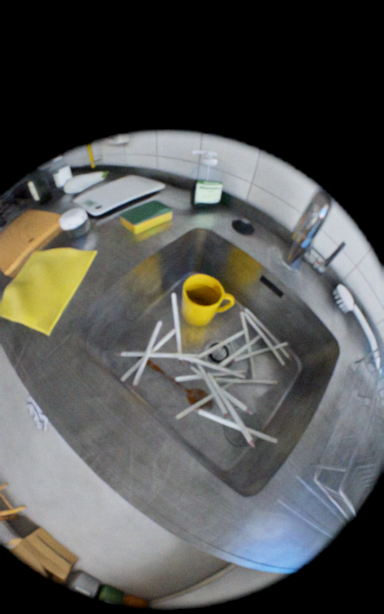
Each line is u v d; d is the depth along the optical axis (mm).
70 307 320
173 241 356
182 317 486
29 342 308
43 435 1128
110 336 447
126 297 387
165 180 413
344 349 306
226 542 235
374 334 288
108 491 1061
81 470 1087
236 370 450
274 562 208
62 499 1034
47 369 297
